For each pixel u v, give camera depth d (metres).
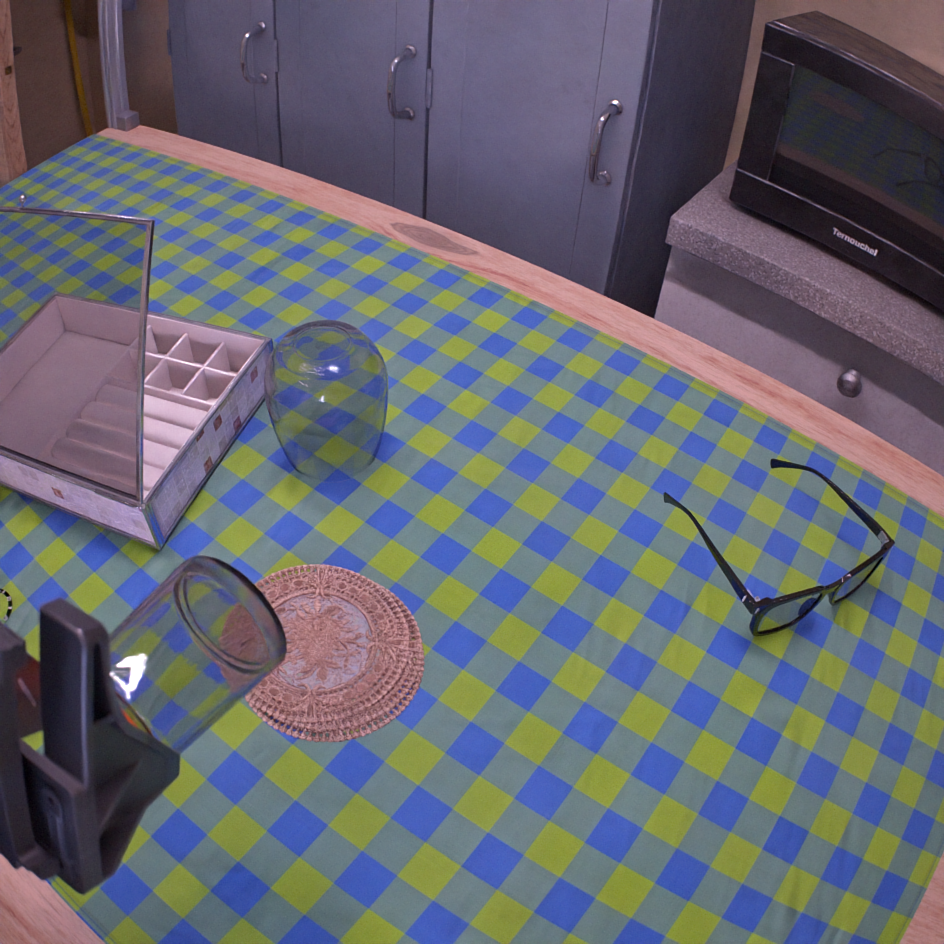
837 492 0.565
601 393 0.672
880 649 0.514
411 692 0.482
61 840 0.196
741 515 0.591
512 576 0.545
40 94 1.990
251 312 0.723
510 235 1.055
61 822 0.193
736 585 0.496
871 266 0.833
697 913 0.392
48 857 0.193
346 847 0.415
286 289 0.748
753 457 0.633
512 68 0.872
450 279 0.770
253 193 0.878
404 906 0.394
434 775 0.448
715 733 0.472
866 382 0.886
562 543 0.565
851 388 0.873
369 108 1.044
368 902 0.394
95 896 0.372
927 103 0.634
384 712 0.472
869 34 0.880
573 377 0.683
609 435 0.639
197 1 1.064
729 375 0.701
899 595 0.546
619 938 0.383
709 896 0.399
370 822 0.426
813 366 0.925
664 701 0.486
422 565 0.547
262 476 0.591
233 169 0.923
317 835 0.418
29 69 1.873
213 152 0.960
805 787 0.445
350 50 0.987
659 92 0.836
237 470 0.594
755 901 0.395
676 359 0.711
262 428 0.624
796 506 0.600
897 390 0.862
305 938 0.375
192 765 0.439
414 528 0.567
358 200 0.871
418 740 0.463
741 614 0.532
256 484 0.586
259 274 0.764
